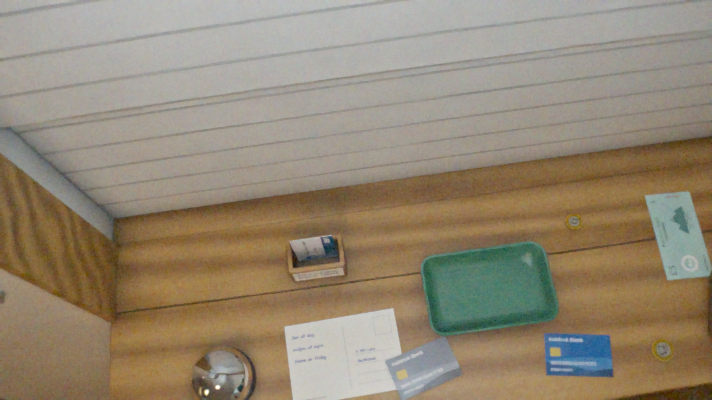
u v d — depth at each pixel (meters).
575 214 0.857
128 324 0.837
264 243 0.871
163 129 0.692
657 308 0.802
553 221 0.858
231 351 0.780
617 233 0.845
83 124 0.661
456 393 0.776
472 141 0.814
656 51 0.669
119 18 0.497
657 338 0.787
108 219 0.885
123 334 0.831
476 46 0.594
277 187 0.869
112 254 0.858
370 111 0.713
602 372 0.774
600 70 0.691
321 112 0.702
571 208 0.864
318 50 0.569
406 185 0.893
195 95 0.611
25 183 0.653
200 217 0.893
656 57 0.680
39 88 0.566
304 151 0.782
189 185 0.829
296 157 0.794
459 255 0.828
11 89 0.562
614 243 0.840
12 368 1.110
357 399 0.781
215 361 0.763
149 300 0.848
